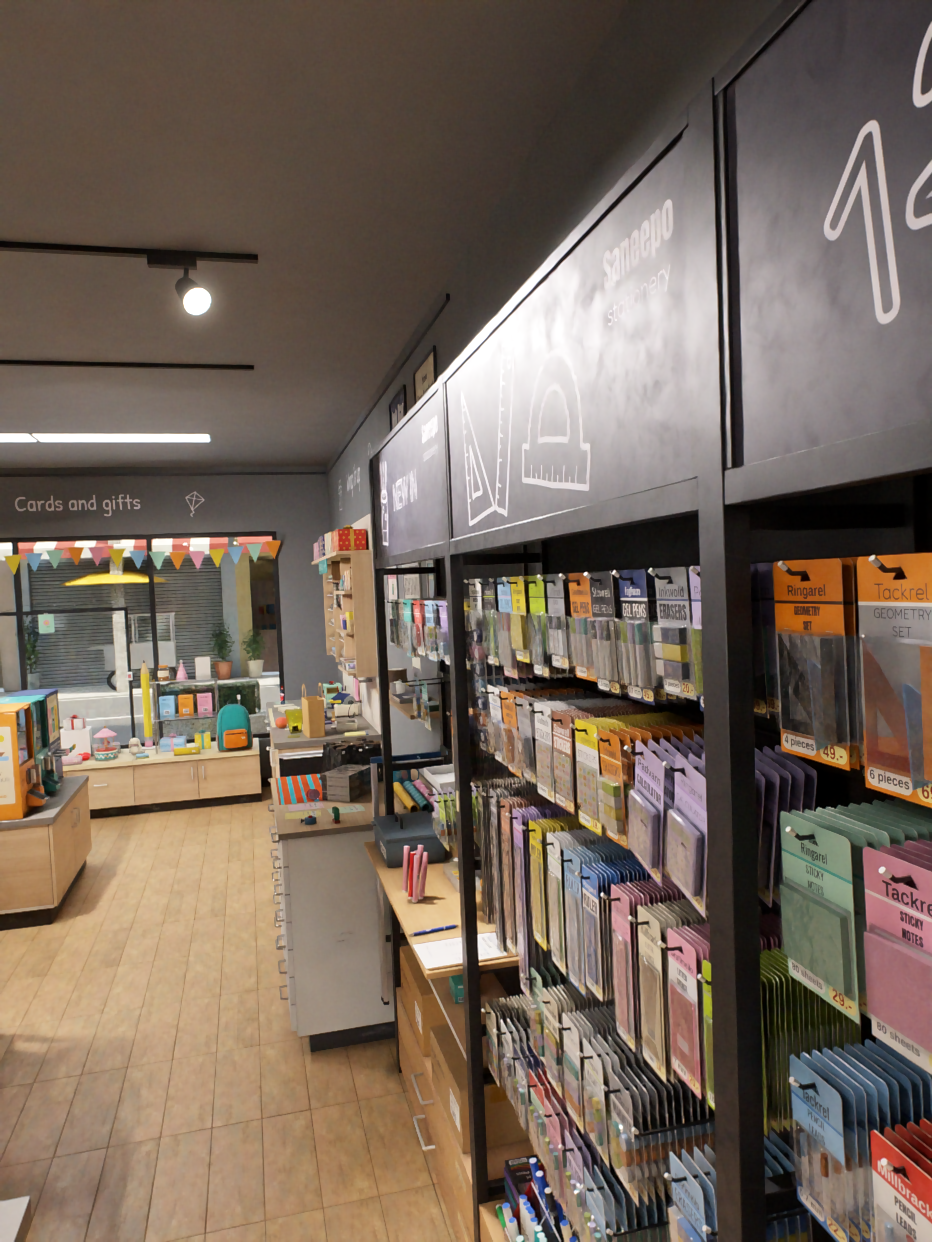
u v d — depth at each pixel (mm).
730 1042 910
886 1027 751
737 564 876
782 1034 1000
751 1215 912
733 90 823
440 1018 2791
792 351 758
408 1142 2886
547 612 1574
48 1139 2981
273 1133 2964
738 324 836
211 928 4800
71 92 2003
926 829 799
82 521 7738
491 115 2176
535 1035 1720
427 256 3093
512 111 2161
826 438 720
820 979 838
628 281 1061
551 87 2063
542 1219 1962
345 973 3474
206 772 7457
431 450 2188
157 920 4952
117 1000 3989
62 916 5075
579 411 1234
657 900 1270
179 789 7408
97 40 1820
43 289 3265
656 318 996
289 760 4949
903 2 615
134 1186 2726
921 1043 700
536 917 1673
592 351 1178
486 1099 2312
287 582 8206
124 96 2028
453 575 2034
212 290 3350
